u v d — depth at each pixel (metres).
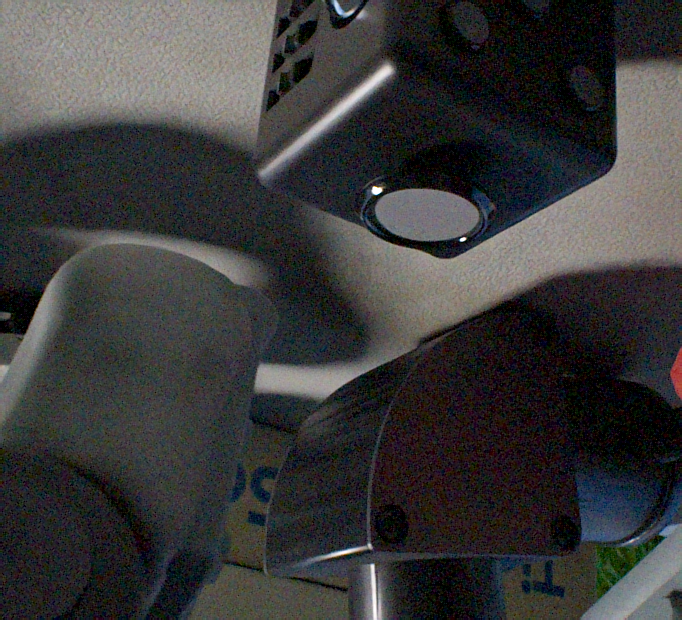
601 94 0.118
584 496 0.225
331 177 0.125
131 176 0.195
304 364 0.273
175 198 0.201
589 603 0.367
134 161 0.190
